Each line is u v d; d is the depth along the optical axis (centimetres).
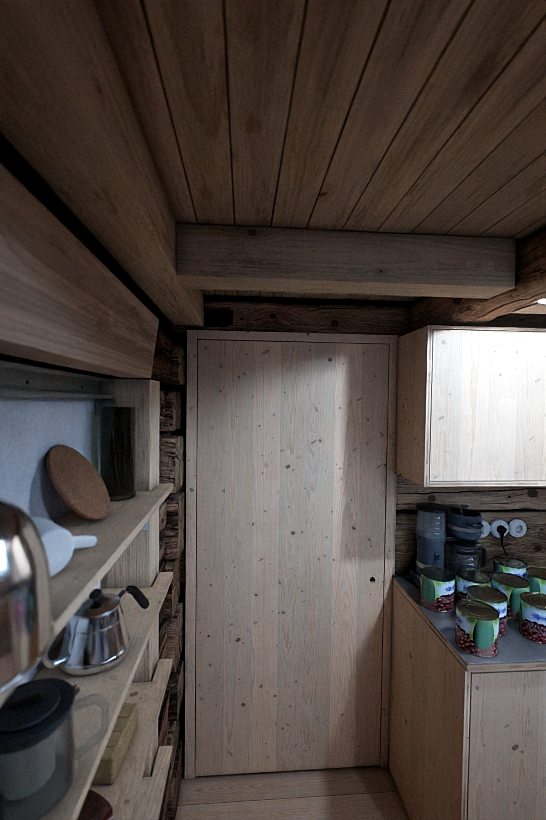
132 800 80.0
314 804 162.8
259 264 102.5
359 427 173.4
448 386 146.8
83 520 83.6
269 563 172.4
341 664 176.5
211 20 47.3
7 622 34.9
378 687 178.2
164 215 85.6
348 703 177.4
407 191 85.3
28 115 44.8
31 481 74.5
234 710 173.5
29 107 43.6
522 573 159.3
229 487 169.9
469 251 106.6
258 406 169.7
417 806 150.1
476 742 120.2
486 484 149.2
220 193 86.5
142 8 46.0
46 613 40.2
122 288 83.0
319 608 174.8
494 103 59.7
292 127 65.5
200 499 169.2
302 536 173.1
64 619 47.5
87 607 80.2
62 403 87.0
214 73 54.9
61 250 55.1
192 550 169.5
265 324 171.0
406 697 161.0
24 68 38.5
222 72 54.7
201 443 168.4
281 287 110.4
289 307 171.7
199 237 101.1
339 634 175.9
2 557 35.6
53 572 56.7
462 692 120.5
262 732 174.8
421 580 152.6
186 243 100.9
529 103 59.6
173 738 158.6
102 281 71.2
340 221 99.1
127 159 58.3
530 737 121.5
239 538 171.0
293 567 173.3
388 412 174.1
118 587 112.5
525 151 70.9
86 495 82.2
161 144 70.2
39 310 49.3
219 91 58.1
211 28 48.3
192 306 134.1
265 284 107.8
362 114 62.3
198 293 150.2
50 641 41.1
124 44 50.6
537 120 63.2
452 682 126.2
